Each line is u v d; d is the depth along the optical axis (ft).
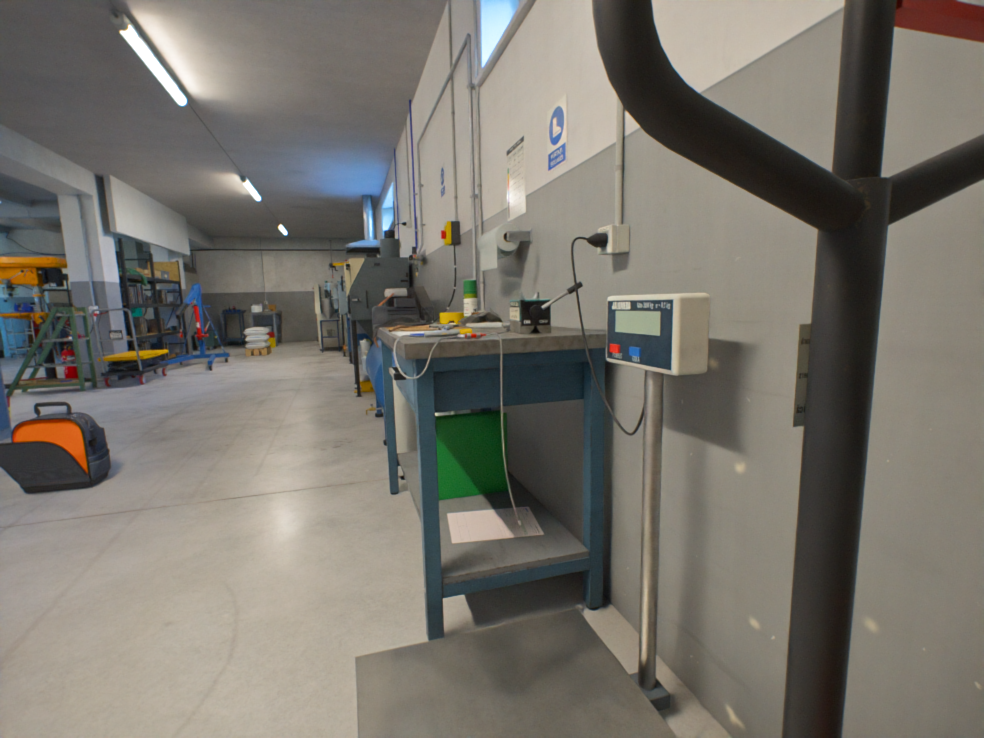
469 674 3.543
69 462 7.973
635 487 4.236
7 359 33.236
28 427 8.096
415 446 8.268
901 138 2.087
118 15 9.367
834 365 0.949
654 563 3.350
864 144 0.892
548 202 5.583
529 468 6.751
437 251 12.028
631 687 3.383
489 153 7.556
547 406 5.997
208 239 37.934
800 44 2.502
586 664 3.607
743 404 3.017
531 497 5.875
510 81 6.491
